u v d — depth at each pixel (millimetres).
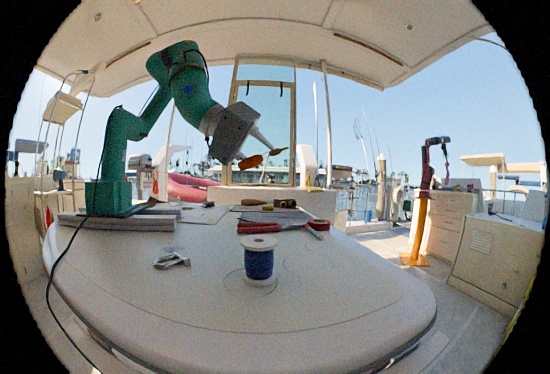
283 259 222
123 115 240
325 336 82
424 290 99
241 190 1217
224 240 287
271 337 84
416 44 555
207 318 95
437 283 736
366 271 171
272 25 804
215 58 1218
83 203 1257
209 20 673
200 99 229
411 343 52
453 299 456
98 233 181
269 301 128
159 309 87
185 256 199
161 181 2043
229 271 178
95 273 83
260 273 154
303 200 1269
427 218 1372
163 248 209
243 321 99
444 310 425
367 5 413
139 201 675
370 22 577
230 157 328
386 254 1580
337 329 87
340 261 209
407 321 70
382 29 597
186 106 223
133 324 57
